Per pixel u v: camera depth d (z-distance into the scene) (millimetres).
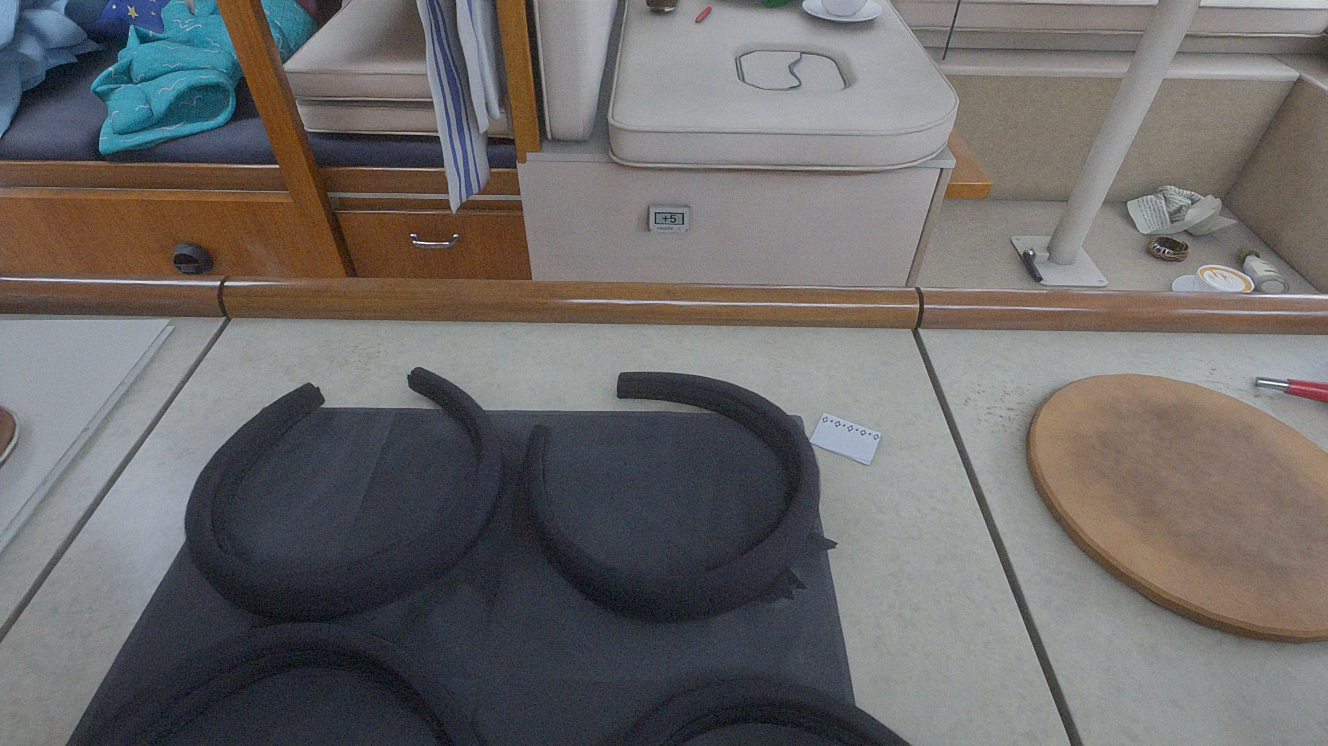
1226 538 347
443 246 1616
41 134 1550
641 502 369
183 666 275
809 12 1307
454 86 996
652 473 382
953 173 1172
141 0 1895
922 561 347
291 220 1584
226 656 279
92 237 1618
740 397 396
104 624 316
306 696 294
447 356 450
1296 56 1606
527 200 1144
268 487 372
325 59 1451
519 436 400
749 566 311
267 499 366
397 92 1462
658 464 387
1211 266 1445
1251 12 1493
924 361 465
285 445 393
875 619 324
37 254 1651
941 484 381
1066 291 477
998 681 304
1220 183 1710
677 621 314
